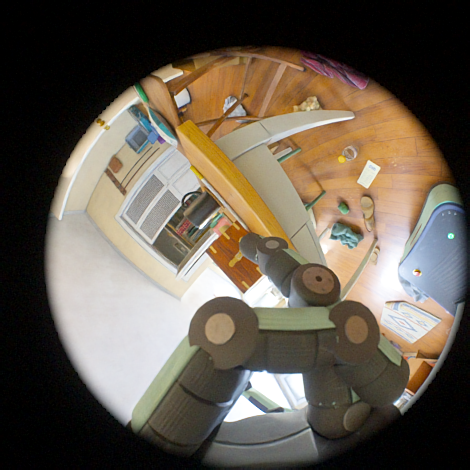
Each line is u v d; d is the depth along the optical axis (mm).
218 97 323
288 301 64
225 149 116
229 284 5178
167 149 935
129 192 927
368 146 207
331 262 1432
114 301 699
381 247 542
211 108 463
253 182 157
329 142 346
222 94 289
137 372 403
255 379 1539
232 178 112
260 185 163
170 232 1819
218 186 156
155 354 762
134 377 332
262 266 83
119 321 623
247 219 196
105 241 897
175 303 1789
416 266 193
